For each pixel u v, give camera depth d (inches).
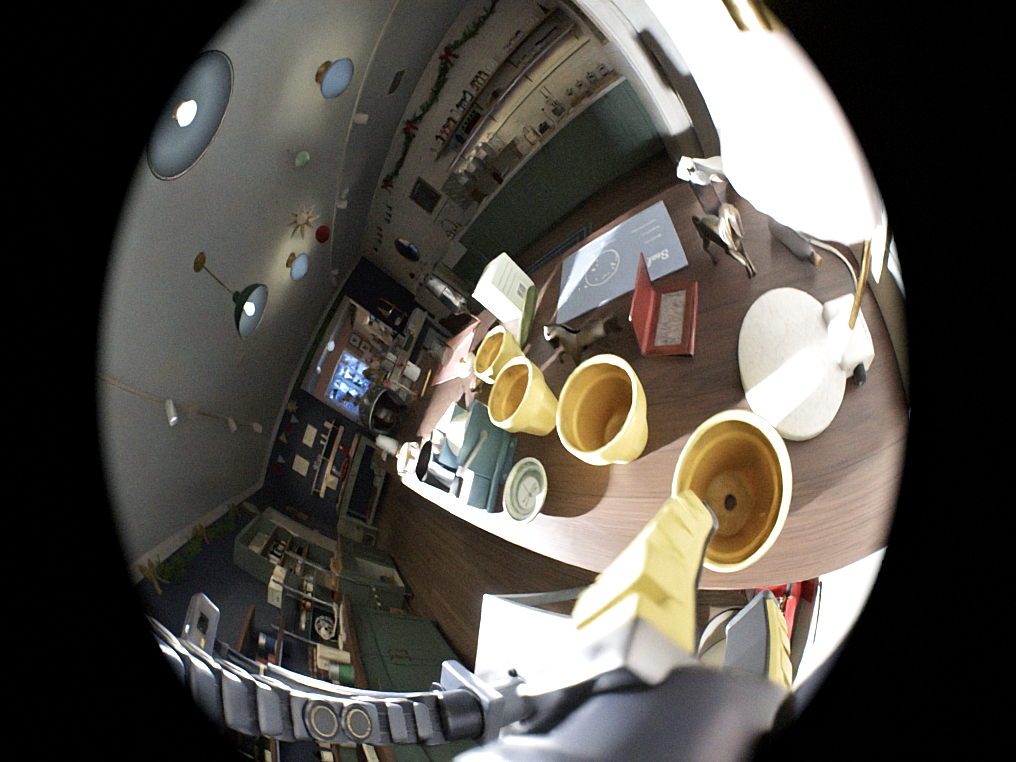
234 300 28.28
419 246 178.34
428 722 6.73
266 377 92.50
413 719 6.45
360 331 303.42
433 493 25.66
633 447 9.22
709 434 5.66
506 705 9.77
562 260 23.87
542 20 40.26
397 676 30.05
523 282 25.67
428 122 95.45
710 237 8.58
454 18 43.30
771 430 3.60
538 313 23.40
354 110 50.58
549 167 88.47
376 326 285.32
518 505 14.95
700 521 2.05
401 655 38.03
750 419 4.34
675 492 5.58
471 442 16.76
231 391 55.52
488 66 64.08
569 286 20.79
